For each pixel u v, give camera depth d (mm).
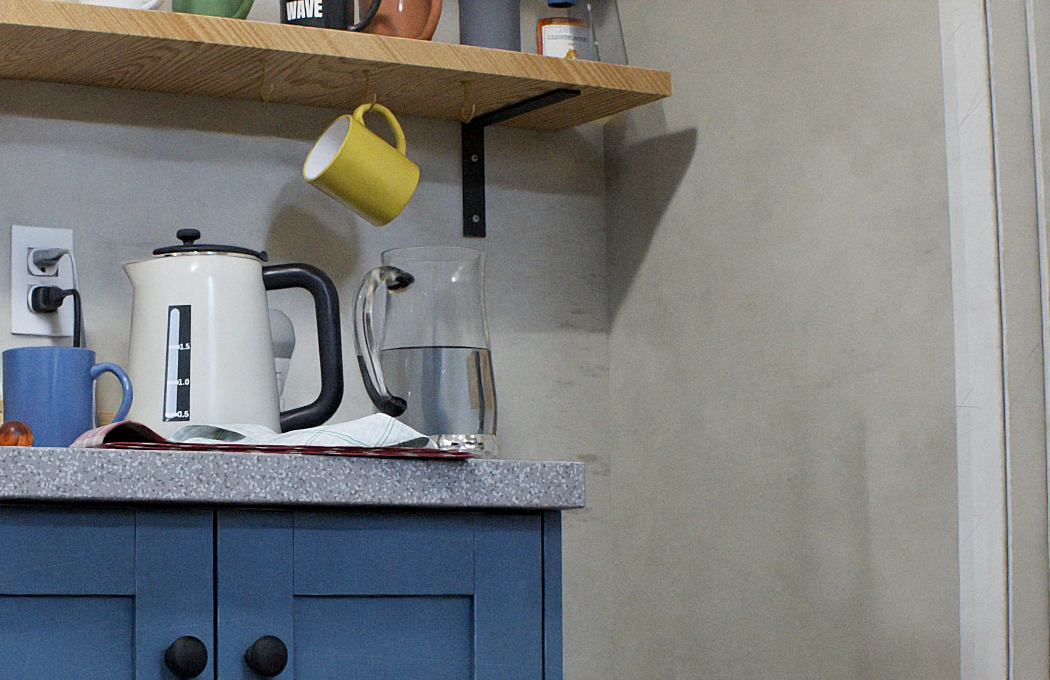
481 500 2143
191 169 2726
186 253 2391
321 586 2118
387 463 2105
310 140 2791
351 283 2804
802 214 2616
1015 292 2334
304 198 2784
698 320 2786
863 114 2524
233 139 2750
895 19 2475
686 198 2809
